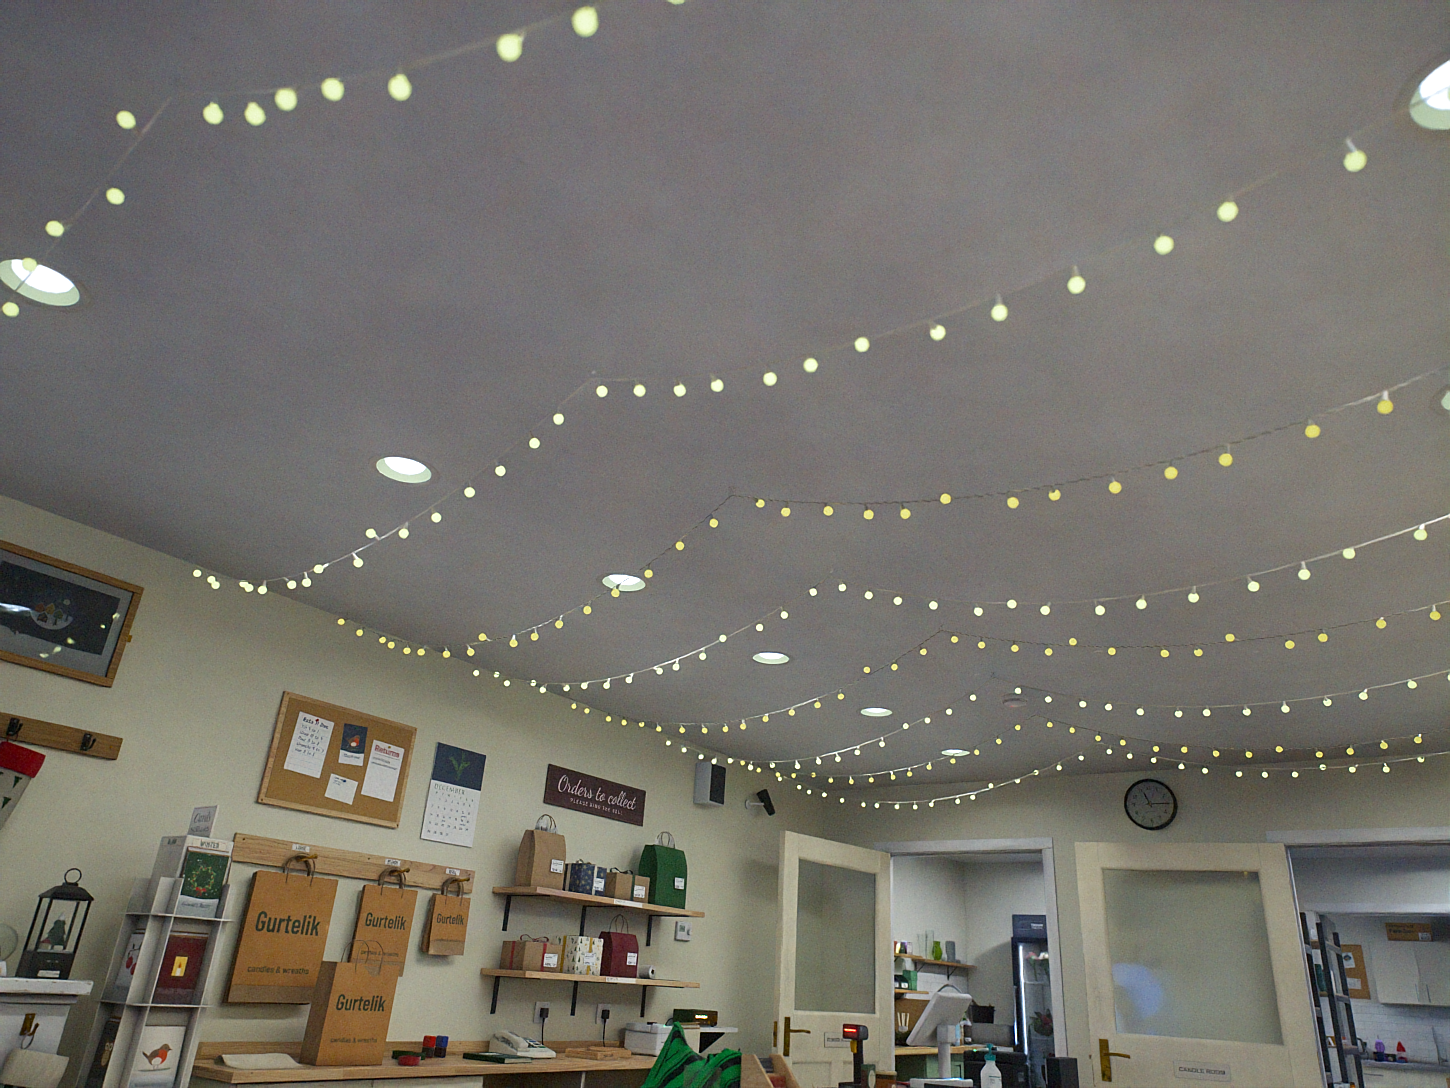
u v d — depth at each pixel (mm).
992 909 9402
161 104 1594
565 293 1974
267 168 1709
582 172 1674
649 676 4419
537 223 1795
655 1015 4933
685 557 3160
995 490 2623
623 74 1488
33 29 1477
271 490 2889
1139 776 5556
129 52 1505
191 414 2508
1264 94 1453
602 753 4980
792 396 2267
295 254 1914
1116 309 1918
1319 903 7939
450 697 4275
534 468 2665
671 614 3657
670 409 2350
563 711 4813
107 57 1516
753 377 2206
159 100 1587
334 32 1451
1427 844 4744
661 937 5077
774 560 3140
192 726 3367
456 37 1446
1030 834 5784
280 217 1821
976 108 1506
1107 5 1339
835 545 3007
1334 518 2654
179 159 1702
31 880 2908
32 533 3082
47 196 1807
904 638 3747
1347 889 7880
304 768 3643
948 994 3409
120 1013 2854
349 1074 3188
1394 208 1640
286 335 2165
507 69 1492
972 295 1905
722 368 2181
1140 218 1694
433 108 1568
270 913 3413
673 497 2775
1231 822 5212
